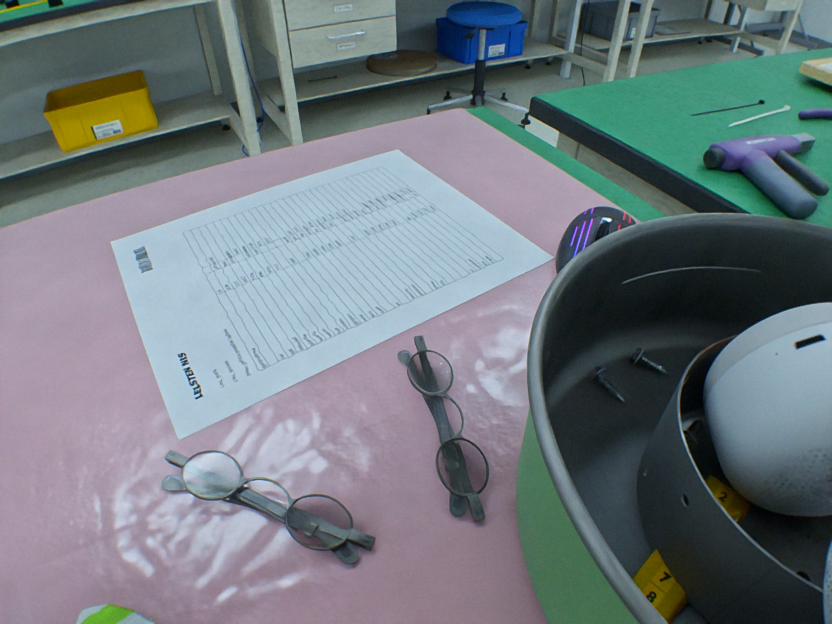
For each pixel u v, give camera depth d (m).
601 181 0.452
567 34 2.696
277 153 0.495
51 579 0.200
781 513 0.188
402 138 0.516
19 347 0.304
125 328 0.316
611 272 0.240
